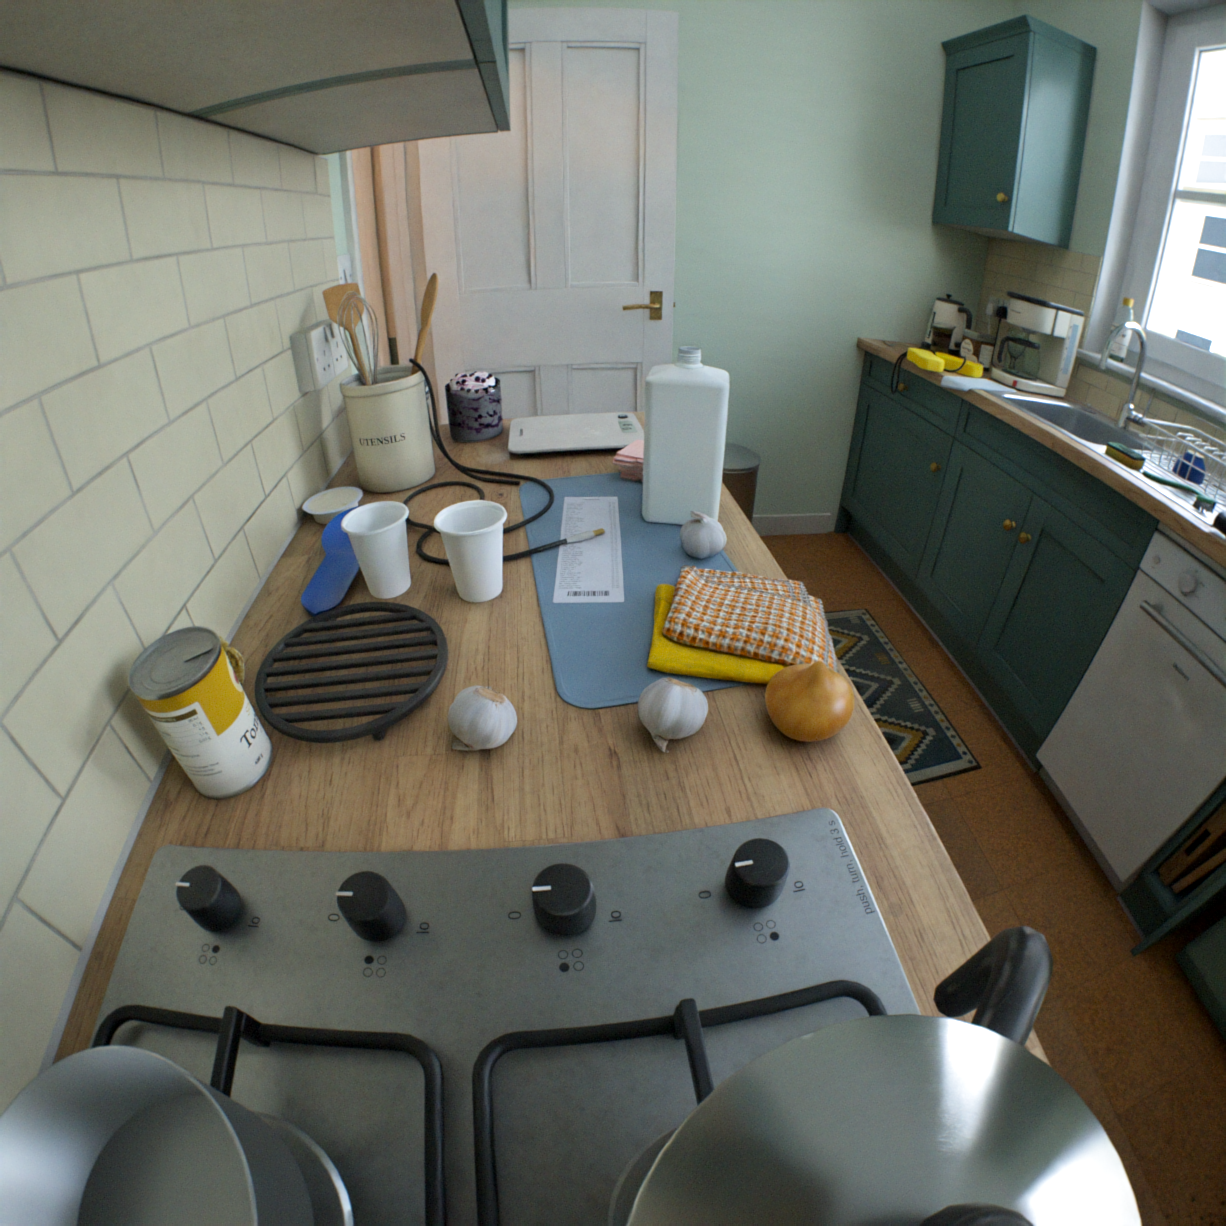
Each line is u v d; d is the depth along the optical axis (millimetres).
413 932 301
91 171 261
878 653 1888
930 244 1842
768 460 2354
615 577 613
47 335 257
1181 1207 484
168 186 358
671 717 408
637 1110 223
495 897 324
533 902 300
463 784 401
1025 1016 89
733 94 1490
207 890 275
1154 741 950
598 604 575
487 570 560
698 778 407
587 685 483
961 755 1505
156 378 394
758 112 1532
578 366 1880
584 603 577
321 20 248
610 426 960
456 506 571
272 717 421
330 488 826
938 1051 81
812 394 2198
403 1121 211
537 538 682
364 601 583
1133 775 1004
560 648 522
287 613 566
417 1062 238
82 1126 134
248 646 521
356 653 516
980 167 1441
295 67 320
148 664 337
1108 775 1083
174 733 329
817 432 2300
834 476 2431
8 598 241
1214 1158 528
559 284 1706
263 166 527
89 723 308
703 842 357
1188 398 1129
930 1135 65
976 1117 67
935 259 1880
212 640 361
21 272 223
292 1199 134
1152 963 903
